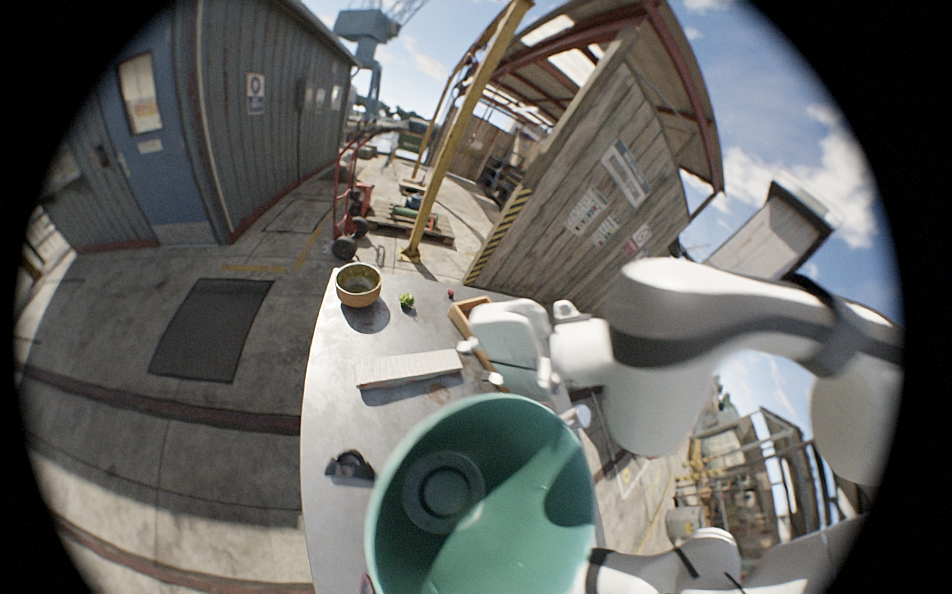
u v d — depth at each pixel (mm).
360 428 334
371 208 2117
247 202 1141
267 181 1319
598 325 197
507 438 323
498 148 5289
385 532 176
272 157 1205
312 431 287
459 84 2799
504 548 218
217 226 898
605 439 1796
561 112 2398
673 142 1005
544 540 194
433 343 518
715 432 2725
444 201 3654
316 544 178
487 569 181
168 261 653
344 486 260
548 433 263
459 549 234
